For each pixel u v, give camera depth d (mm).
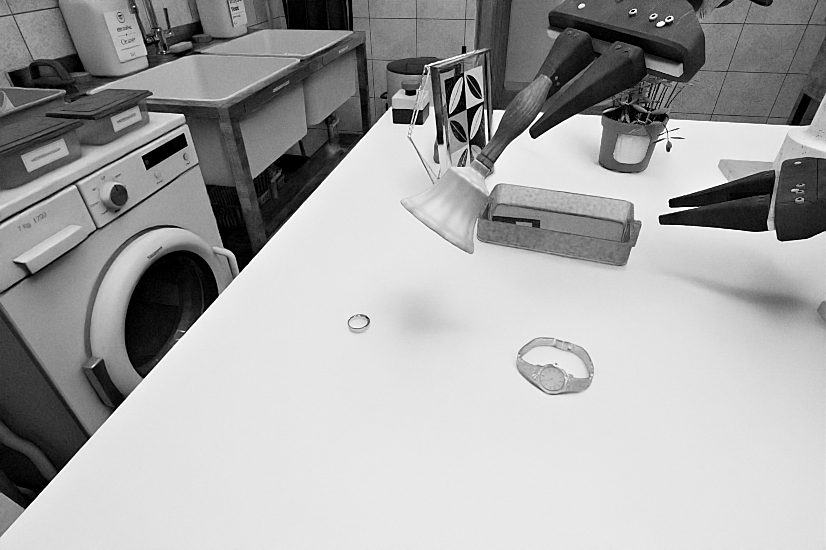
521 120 404
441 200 410
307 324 505
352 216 695
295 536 328
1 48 1236
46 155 836
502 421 401
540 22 3877
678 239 629
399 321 507
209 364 461
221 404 421
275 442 389
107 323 935
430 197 415
